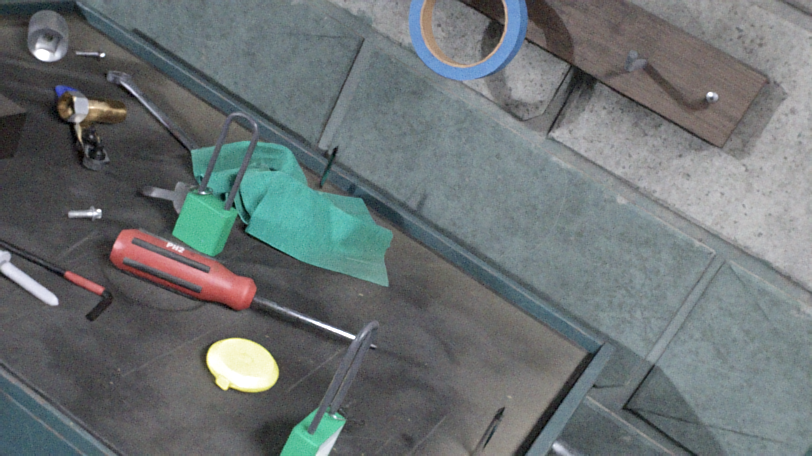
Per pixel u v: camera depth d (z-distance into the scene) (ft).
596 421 3.339
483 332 2.860
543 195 3.217
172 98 3.297
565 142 3.141
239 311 2.443
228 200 2.537
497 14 3.043
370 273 2.860
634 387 3.269
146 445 1.947
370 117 3.412
